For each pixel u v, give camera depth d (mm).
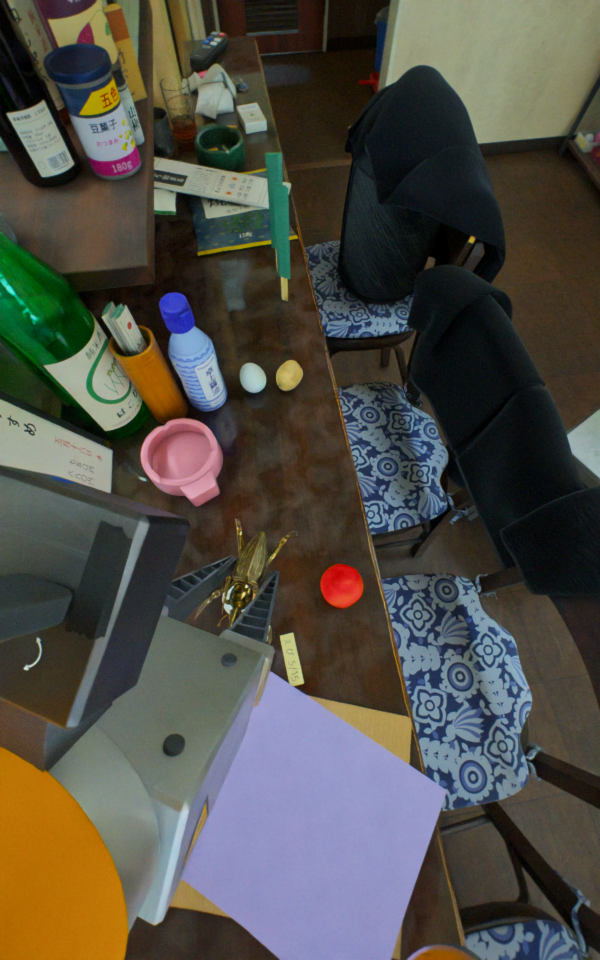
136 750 107
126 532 75
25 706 72
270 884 420
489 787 691
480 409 782
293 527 583
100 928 76
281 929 405
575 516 572
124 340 489
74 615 73
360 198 903
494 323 712
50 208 524
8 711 78
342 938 401
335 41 3070
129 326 478
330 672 505
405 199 802
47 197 533
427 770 696
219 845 433
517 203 2361
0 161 566
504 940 615
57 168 523
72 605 74
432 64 2091
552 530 590
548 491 616
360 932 403
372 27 3031
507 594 1451
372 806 447
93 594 74
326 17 2944
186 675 138
